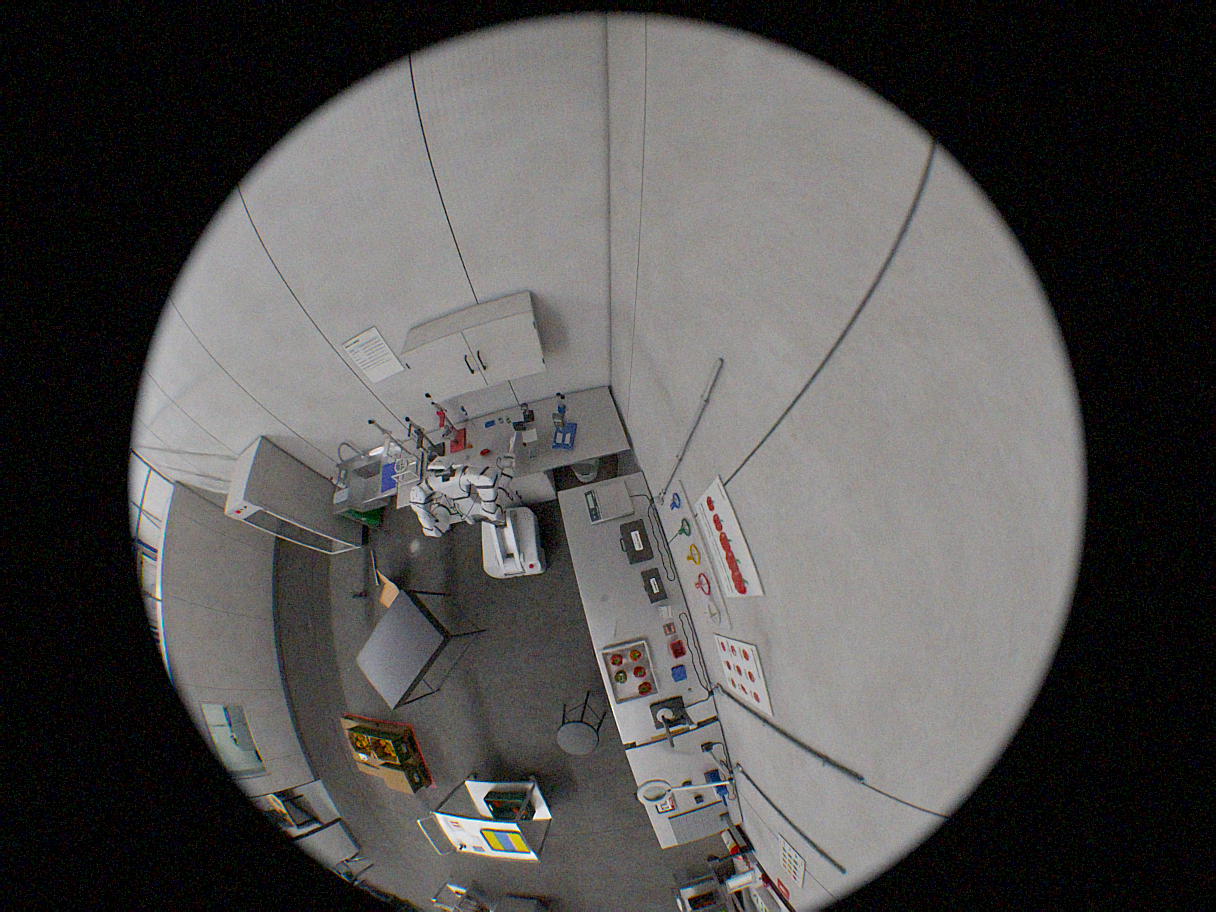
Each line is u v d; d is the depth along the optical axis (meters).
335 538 2.098
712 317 0.647
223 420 0.783
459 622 2.339
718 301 0.593
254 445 1.167
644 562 1.741
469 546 2.659
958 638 0.138
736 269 0.475
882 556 0.315
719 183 0.356
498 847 0.761
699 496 1.097
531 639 2.299
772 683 0.702
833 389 0.363
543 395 2.250
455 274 1.112
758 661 0.785
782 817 0.447
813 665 0.500
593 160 0.722
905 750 0.146
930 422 0.199
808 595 0.527
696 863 0.987
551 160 0.685
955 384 0.144
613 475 2.963
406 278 1.001
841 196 0.157
